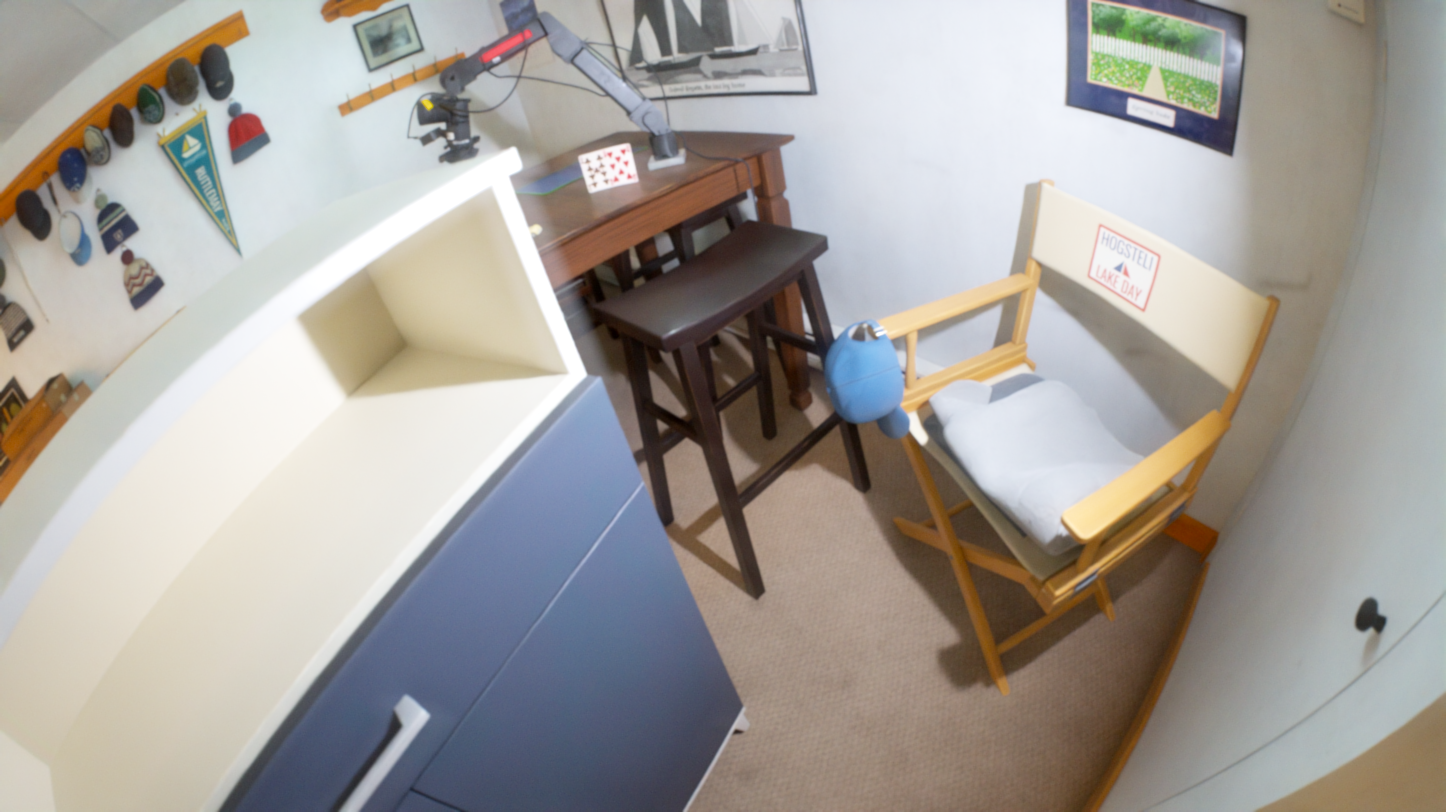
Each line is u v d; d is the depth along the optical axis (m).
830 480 1.550
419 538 0.365
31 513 0.153
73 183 1.103
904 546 1.329
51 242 1.157
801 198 1.568
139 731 0.248
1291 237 0.560
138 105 1.228
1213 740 0.417
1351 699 0.175
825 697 1.091
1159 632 0.940
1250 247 0.648
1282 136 0.480
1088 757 0.811
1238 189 0.614
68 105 0.955
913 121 1.124
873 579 1.283
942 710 0.998
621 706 0.611
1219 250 0.711
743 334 2.147
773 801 0.942
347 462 0.458
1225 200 0.649
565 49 0.977
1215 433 0.606
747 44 1.315
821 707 1.075
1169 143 0.687
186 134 1.486
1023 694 0.965
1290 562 0.450
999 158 1.014
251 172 1.803
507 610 0.429
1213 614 0.718
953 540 1.052
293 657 0.296
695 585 1.388
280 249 0.379
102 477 0.158
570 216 1.068
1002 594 1.155
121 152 1.285
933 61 0.981
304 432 0.517
